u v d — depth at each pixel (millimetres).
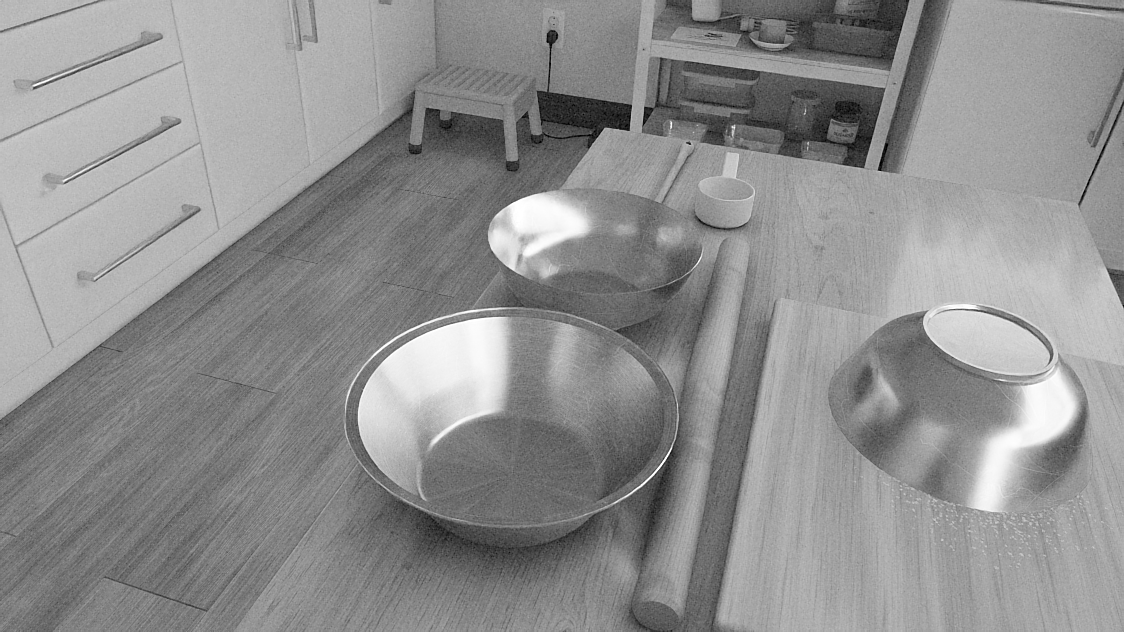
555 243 906
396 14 2568
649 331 824
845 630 519
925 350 638
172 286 1954
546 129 2863
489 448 677
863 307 876
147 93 1662
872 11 2334
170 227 1749
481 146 2721
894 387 637
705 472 626
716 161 1170
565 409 701
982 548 578
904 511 603
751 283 906
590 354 689
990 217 1063
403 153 2650
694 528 581
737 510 599
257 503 1432
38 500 1417
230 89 1900
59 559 1320
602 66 2761
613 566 587
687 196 1075
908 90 2391
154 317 1866
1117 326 867
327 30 2225
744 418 723
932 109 2073
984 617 532
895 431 631
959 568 563
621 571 584
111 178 1619
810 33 2382
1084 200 2081
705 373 715
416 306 1945
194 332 1826
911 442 622
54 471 1473
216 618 1245
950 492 611
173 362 1738
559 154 2695
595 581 576
